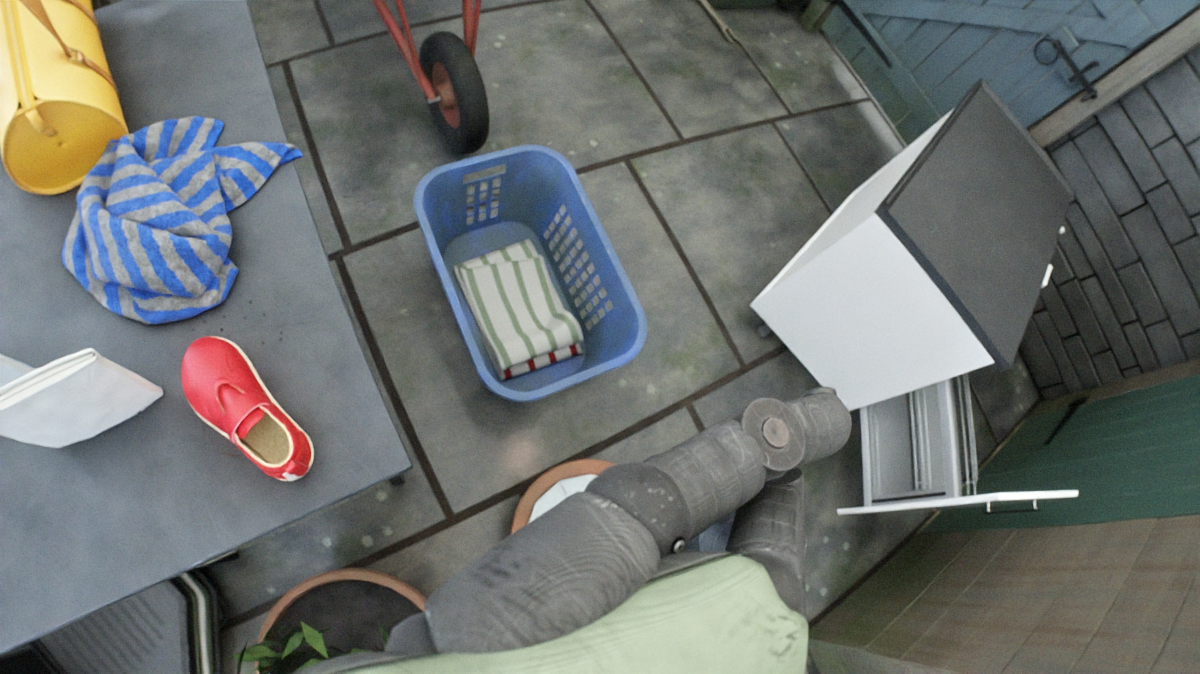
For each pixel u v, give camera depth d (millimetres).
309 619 903
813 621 1439
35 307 500
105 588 450
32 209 525
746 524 114
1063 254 1695
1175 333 1403
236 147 608
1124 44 1184
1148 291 1444
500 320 1433
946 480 1166
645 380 1511
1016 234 1173
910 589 1305
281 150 627
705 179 1766
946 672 919
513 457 1363
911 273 1092
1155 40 1125
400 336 1372
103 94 508
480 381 1395
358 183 1455
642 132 1756
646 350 1537
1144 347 1511
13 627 405
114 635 796
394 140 1520
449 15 1708
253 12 1521
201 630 911
